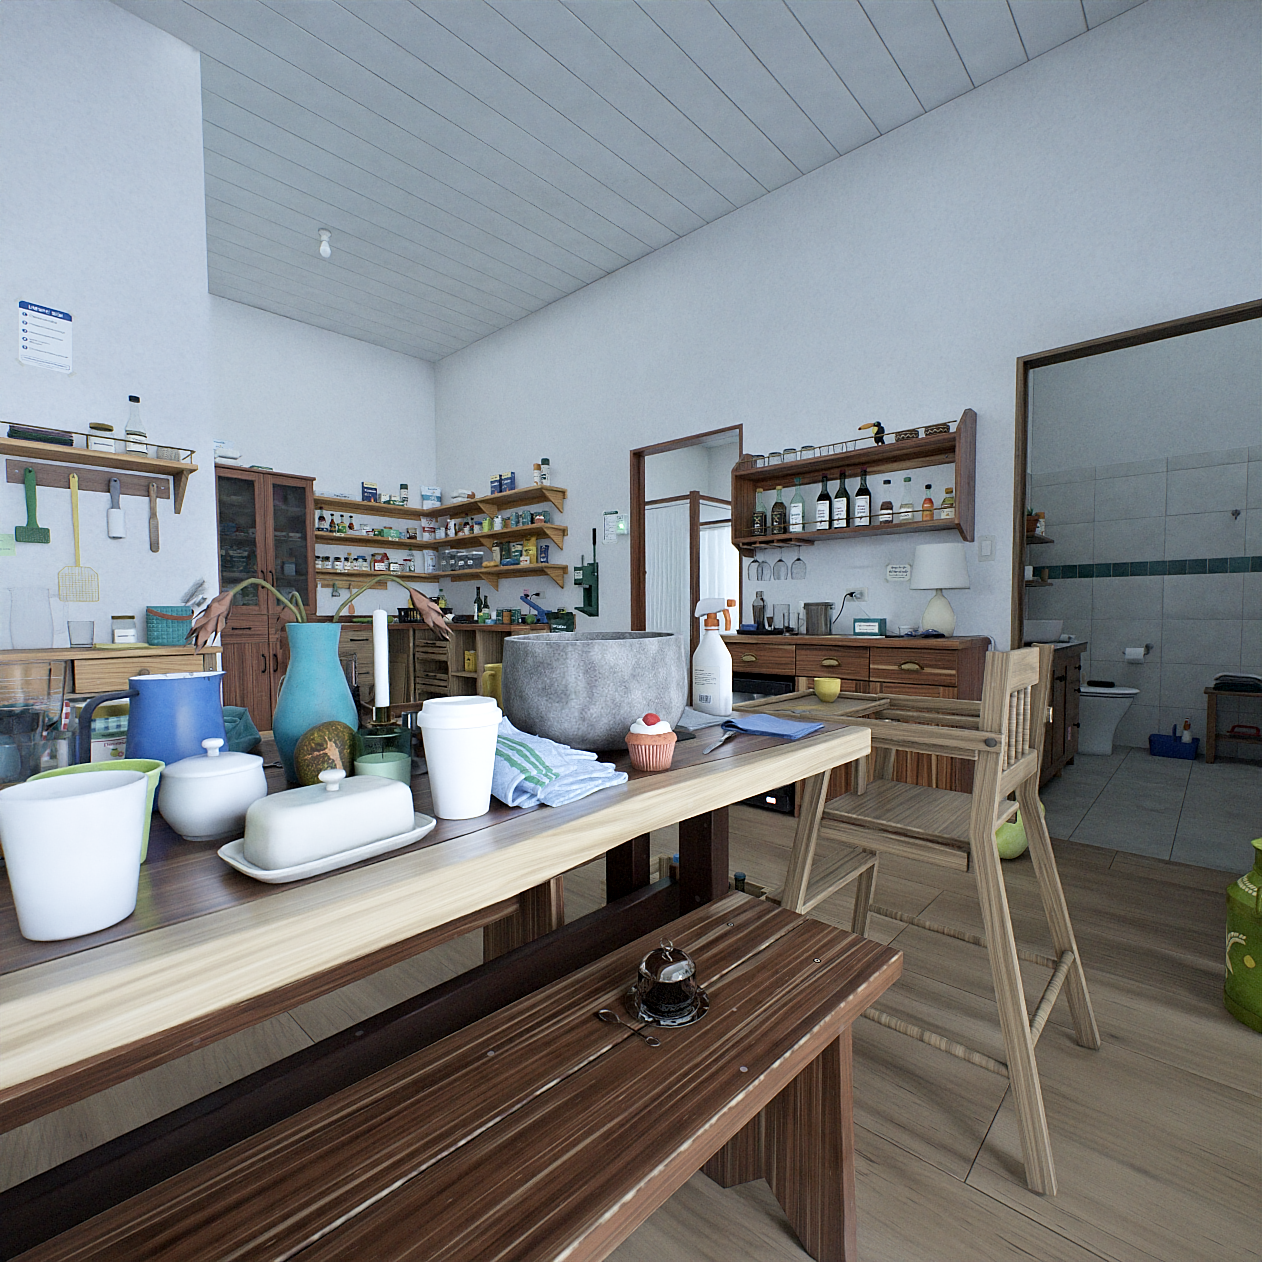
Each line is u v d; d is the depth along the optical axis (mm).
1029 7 2438
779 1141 1006
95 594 2382
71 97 2322
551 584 4858
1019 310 2731
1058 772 3773
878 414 3150
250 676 4403
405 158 3226
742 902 1163
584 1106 684
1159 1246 987
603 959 974
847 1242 937
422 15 2456
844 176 3220
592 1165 611
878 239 3118
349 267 4234
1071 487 4792
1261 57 2217
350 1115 674
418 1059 758
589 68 2699
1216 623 4279
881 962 962
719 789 895
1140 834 2802
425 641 5052
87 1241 539
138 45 2458
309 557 4664
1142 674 4551
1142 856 2551
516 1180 595
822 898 1481
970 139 2833
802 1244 994
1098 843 2697
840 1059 927
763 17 2473
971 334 2859
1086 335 2578
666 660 1018
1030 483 4941
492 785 753
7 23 2197
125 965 411
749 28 2519
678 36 2552
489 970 1091
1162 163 2402
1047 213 2651
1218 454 4241
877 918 2048
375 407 5465
